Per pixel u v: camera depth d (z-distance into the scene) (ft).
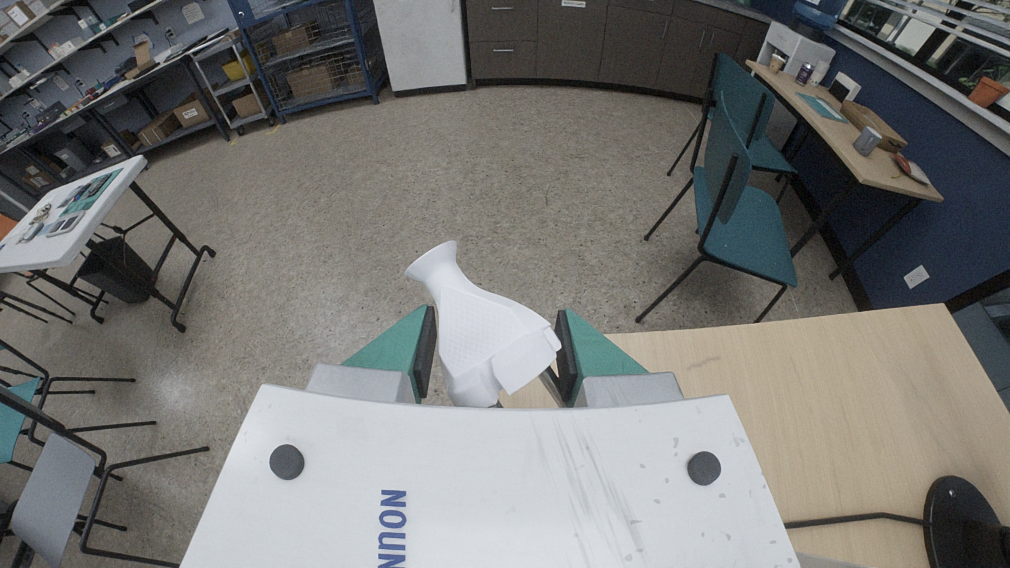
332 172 5.835
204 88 6.746
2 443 1.536
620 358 0.281
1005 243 1.626
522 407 0.631
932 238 2.514
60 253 1.964
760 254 2.804
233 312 4.267
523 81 7.295
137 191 3.006
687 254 4.639
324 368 0.239
